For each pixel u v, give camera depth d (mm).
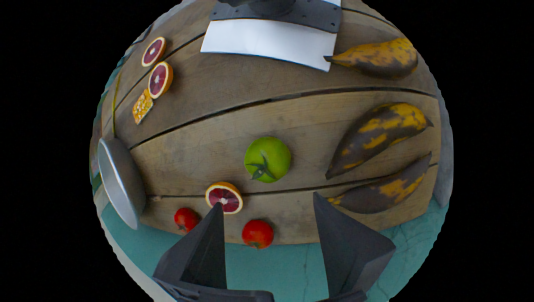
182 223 330
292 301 230
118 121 313
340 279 72
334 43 175
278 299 241
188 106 263
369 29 151
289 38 184
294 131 253
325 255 100
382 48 139
